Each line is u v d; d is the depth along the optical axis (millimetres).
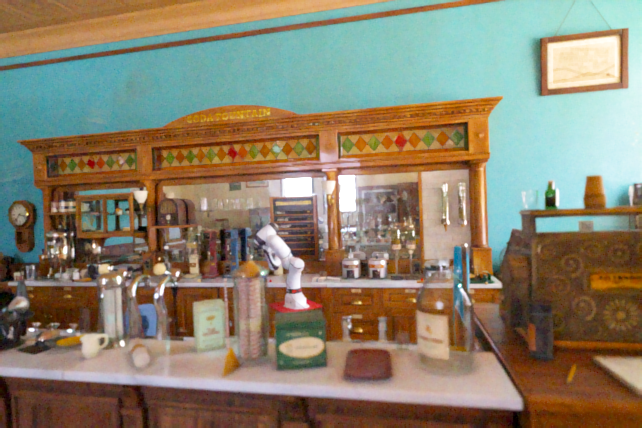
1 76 4793
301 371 1191
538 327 1196
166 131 4022
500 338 1400
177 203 4100
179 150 4099
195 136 4016
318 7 3918
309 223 3947
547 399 964
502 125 3606
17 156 4769
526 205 3578
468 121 3476
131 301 1573
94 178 4303
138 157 4185
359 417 1167
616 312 1239
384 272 3522
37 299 4094
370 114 3602
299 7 3949
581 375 1081
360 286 3354
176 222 4096
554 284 1274
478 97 3645
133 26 4325
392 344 1440
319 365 1211
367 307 3365
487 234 3623
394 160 3621
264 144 4064
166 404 1300
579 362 1168
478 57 3637
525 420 1049
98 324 3952
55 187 4578
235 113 3891
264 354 1345
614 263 1237
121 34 4386
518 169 3586
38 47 4626
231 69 4157
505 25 3582
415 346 1372
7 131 4793
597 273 1246
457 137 3661
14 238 4677
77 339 1498
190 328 3728
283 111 3786
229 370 1198
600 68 3409
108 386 1343
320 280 3512
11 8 4007
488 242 3654
